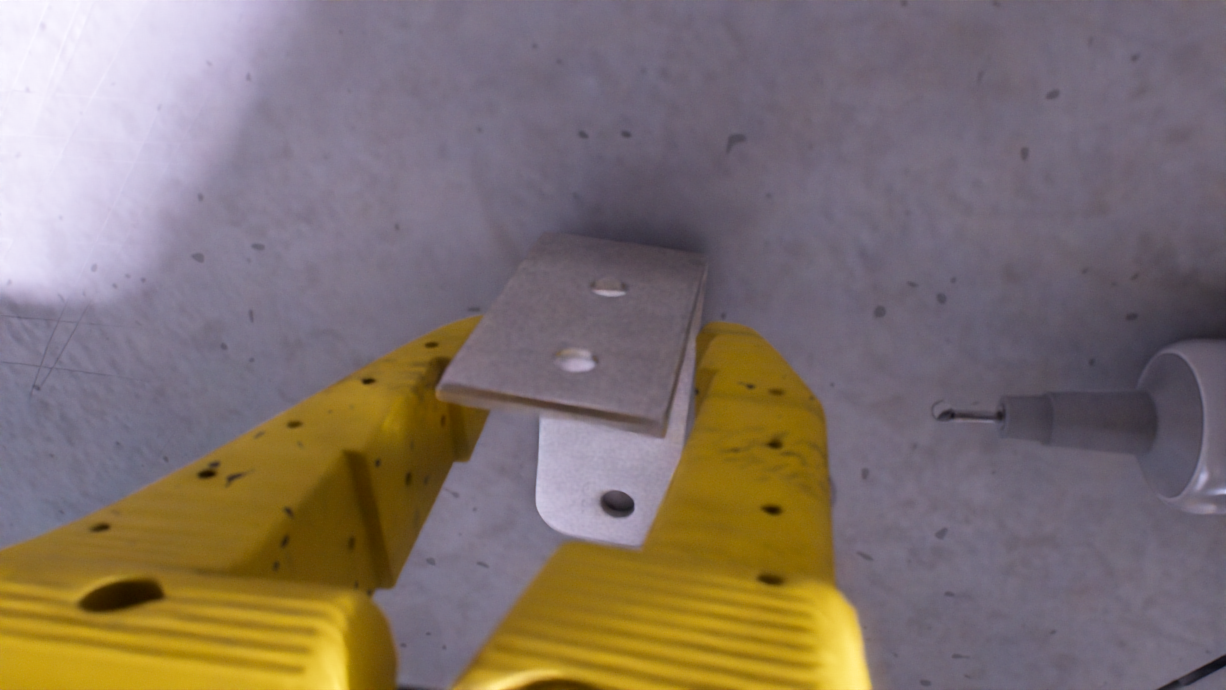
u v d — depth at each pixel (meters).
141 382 0.156
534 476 0.150
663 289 0.109
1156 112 0.108
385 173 0.129
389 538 0.089
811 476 0.078
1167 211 0.113
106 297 0.149
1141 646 0.145
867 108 0.114
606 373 0.091
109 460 0.166
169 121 0.132
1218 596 0.138
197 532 0.071
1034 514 0.137
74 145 0.136
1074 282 0.119
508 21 0.116
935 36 0.108
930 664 0.154
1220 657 0.144
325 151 0.130
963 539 0.141
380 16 0.119
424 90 0.123
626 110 0.119
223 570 0.065
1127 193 0.113
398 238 0.134
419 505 0.096
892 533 0.143
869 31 0.109
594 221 0.127
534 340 0.096
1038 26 0.106
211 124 0.131
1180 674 0.146
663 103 0.118
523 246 0.131
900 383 0.131
